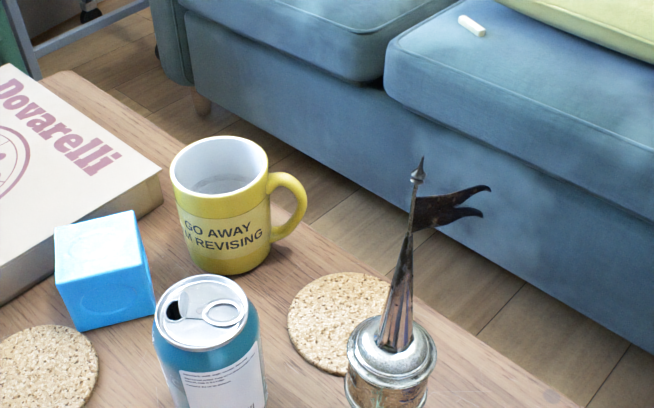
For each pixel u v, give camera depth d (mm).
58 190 551
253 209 473
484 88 752
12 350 468
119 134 686
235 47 1158
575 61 743
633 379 886
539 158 739
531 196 818
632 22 675
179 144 664
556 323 971
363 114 988
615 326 822
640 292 763
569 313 983
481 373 434
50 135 618
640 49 681
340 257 526
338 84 1000
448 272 1066
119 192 543
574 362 916
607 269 784
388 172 1017
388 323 306
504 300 1012
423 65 804
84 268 450
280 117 1169
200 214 467
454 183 915
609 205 744
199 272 524
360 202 1214
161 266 532
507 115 741
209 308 351
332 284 497
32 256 504
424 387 333
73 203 536
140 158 578
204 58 1262
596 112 679
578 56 750
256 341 351
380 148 1001
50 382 445
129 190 548
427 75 804
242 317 347
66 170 573
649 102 672
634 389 874
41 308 506
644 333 791
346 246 1128
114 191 545
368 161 1041
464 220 940
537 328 966
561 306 995
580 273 822
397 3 915
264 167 472
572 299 856
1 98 681
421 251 1107
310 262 525
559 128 697
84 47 1799
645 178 647
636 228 724
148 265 529
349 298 485
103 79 1647
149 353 466
